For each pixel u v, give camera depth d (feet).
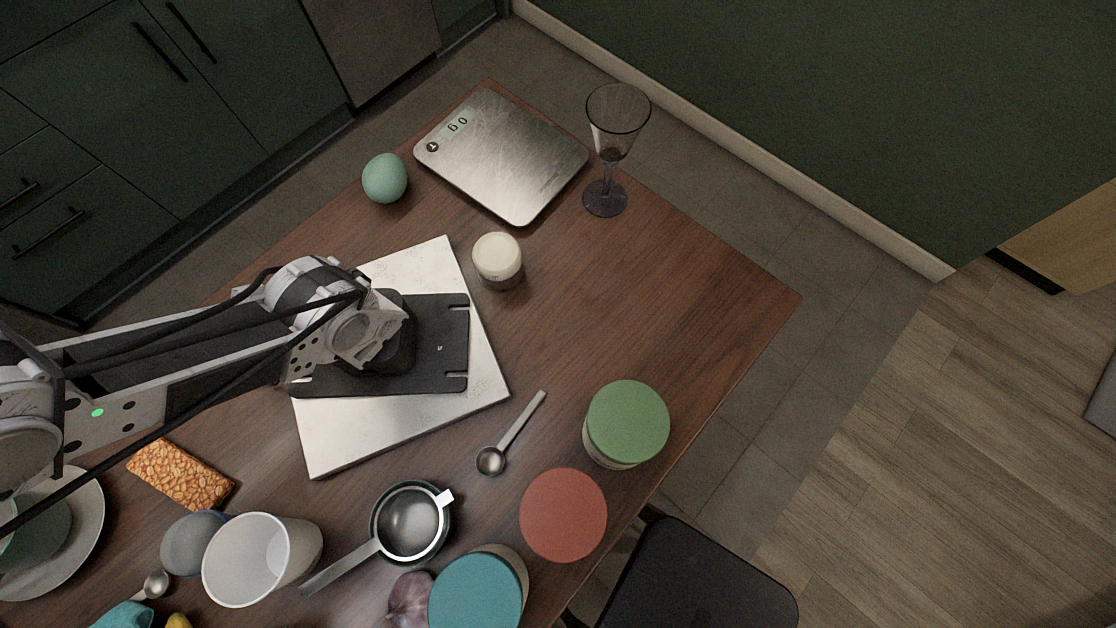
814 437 4.800
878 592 4.300
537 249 2.170
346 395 1.842
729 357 1.981
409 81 6.565
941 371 5.046
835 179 5.389
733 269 2.130
